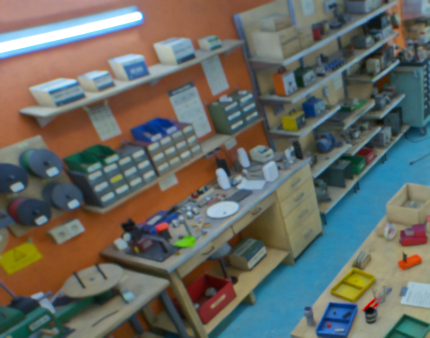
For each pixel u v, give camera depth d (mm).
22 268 2896
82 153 3009
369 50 5269
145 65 3148
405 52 6088
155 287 3035
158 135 3308
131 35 3215
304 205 4354
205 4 3694
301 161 4197
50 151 2788
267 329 3782
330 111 4795
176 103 3589
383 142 5947
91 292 2822
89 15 2961
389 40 6109
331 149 5042
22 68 2720
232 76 4048
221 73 3934
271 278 4312
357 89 5962
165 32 3428
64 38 2838
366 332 2495
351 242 4672
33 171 2752
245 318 3910
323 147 4957
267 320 3867
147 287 3042
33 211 2762
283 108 4660
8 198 2740
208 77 3821
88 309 2918
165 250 3148
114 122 3202
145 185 3291
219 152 4062
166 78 3489
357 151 5801
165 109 3522
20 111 2722
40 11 2756
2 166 2611
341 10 5312
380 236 3210
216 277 3819
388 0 5524
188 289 3751
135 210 3452
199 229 3389
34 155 2726
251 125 4105
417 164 5933
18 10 2671
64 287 2882
